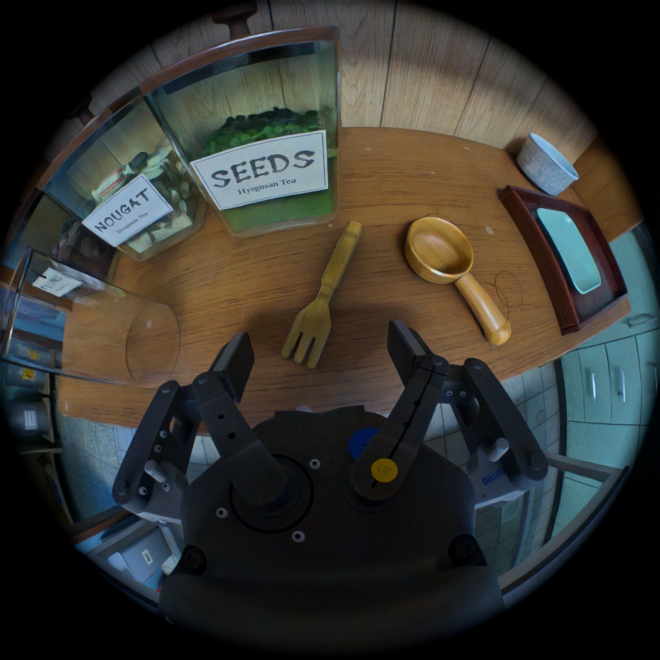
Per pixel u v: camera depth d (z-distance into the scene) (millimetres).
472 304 144
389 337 123
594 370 533
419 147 219
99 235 119
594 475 226
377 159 210
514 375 145
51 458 597
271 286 170
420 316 161
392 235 179
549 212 168
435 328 158
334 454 52
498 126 189
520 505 672
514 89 107
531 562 135
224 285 173
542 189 197
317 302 158
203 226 192
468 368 75
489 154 226
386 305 164
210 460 839
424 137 229
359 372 152
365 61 127
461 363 150
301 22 70
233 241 184
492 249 176
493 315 135
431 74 133
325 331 153
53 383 930
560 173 145
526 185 209
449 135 235
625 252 278
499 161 222
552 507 604
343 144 220
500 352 151
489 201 194
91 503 667
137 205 119
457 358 152
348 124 230
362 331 159
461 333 156
